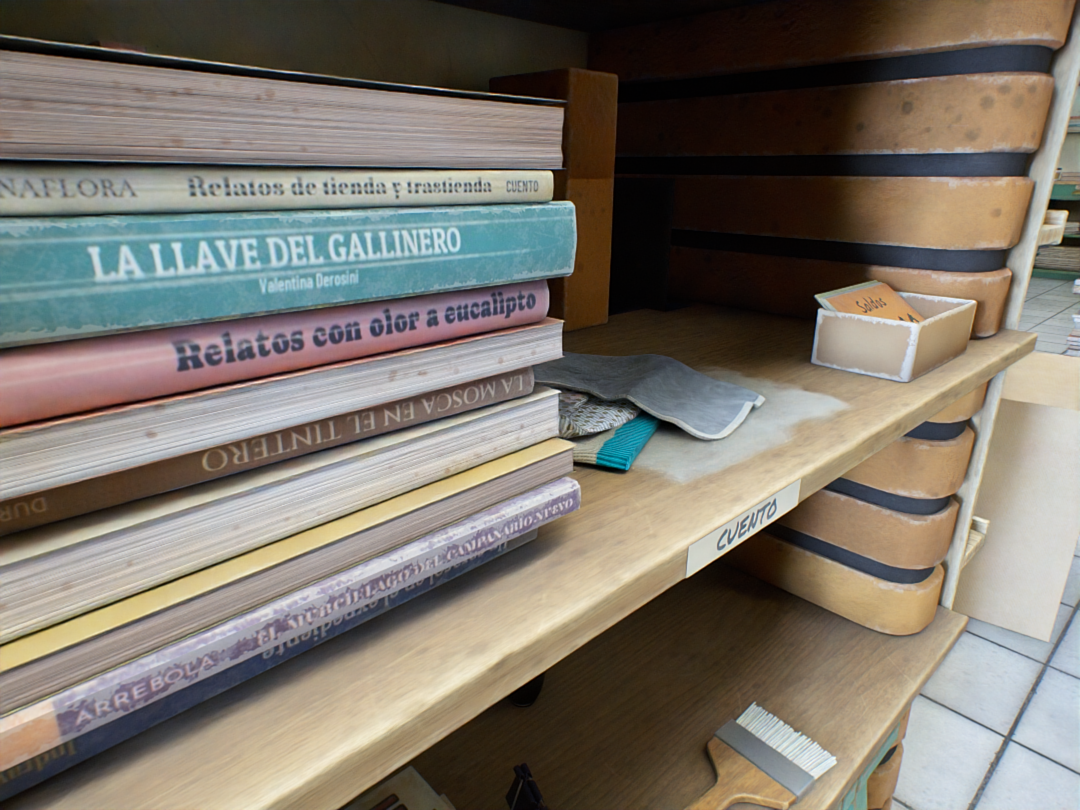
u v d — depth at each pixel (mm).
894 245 675
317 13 650
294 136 185
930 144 631
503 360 263
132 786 182
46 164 153
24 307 154
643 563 285
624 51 847
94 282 161
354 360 220
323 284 199
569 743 621
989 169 618
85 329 163
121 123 158
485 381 265
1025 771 1186
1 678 161
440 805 460
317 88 186
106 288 163
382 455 234
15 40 144
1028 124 604
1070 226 6394
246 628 196
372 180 203
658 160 853
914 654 742
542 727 638
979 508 1514
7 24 505
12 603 167
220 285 180
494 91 677
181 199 171
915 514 727
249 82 174
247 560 204
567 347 627
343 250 200
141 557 185
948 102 614
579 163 638
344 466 224
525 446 284
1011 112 596
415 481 247
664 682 696
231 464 205
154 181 166
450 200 223
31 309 155
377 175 204
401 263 214
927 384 527
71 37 531
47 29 521
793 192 732
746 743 611
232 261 180
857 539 765
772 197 750
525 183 242
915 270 666
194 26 585
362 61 691
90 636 171
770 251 773
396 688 215
